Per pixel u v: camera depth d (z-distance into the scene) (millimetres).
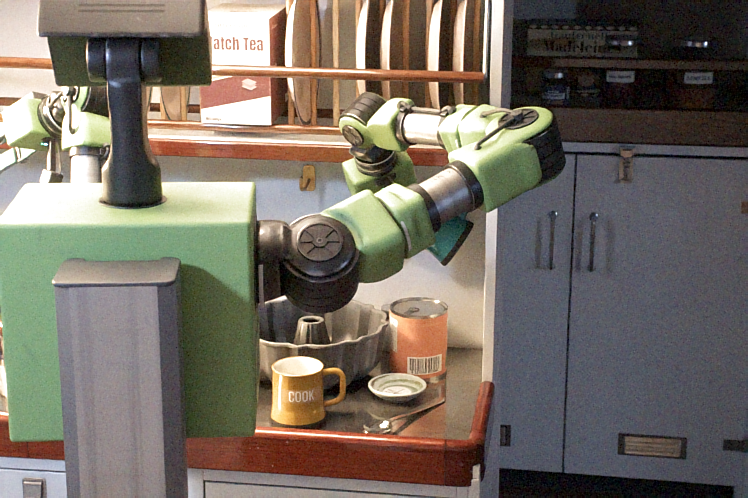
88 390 1606
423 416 2330
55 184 1825
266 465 2206
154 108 2495
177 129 2367
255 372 1753
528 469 4024
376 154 2162
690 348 3851
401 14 2397
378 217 1794
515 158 1865
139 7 1681
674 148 3721
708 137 3696
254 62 2301
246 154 2320
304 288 1770
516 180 1877
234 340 1708
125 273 1599
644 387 3902
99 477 1638
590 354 3898
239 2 2498
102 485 1641
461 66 2225
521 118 1899
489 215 2301
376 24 2413
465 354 2591
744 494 3981
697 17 4152
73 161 2143
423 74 2196
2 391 2398
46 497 2284
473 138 1955
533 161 1875
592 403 3938
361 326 2561
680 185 3727
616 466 3982
